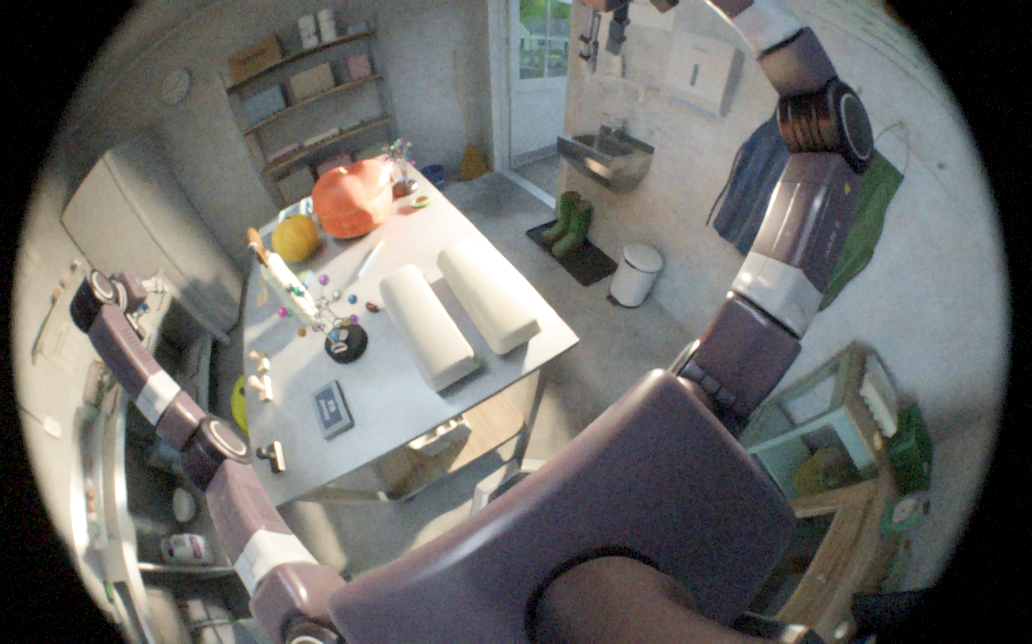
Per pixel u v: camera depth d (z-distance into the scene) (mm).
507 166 2764
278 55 793
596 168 1219
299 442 426
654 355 1532
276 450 394
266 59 758
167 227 862
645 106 1069
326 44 939
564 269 1913
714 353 213
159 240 789
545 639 61
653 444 144
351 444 434
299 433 436
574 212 1757
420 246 722
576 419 1341
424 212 816
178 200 980
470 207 2361
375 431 451
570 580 92
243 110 1034
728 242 1107
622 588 65
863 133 71
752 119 667
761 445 882
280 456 395
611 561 98
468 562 110
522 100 2198
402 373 517
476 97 2158
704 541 107
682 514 118
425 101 1951
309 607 112
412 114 1990
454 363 453
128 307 157
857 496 317
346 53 1233
